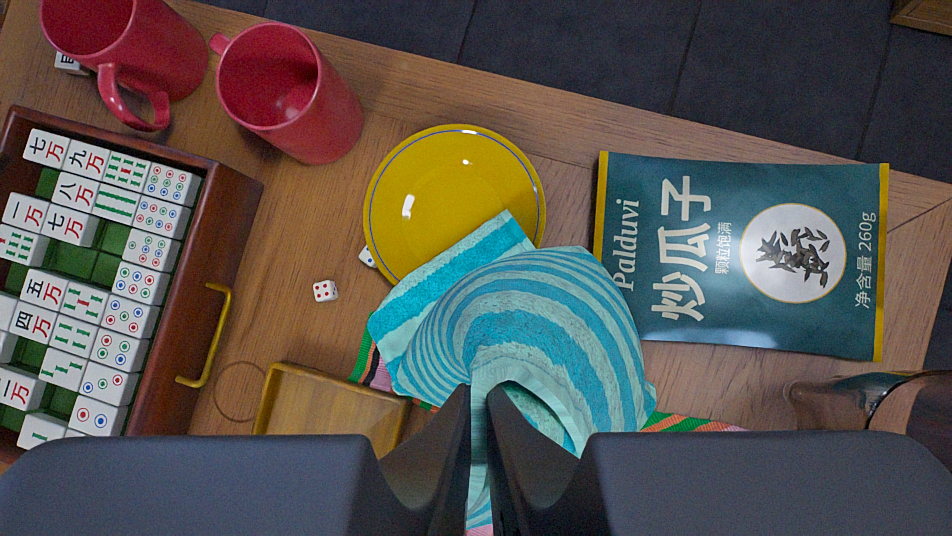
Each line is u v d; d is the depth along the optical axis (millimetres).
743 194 453
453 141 505
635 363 346
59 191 486
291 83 533
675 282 455
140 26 468
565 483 78
